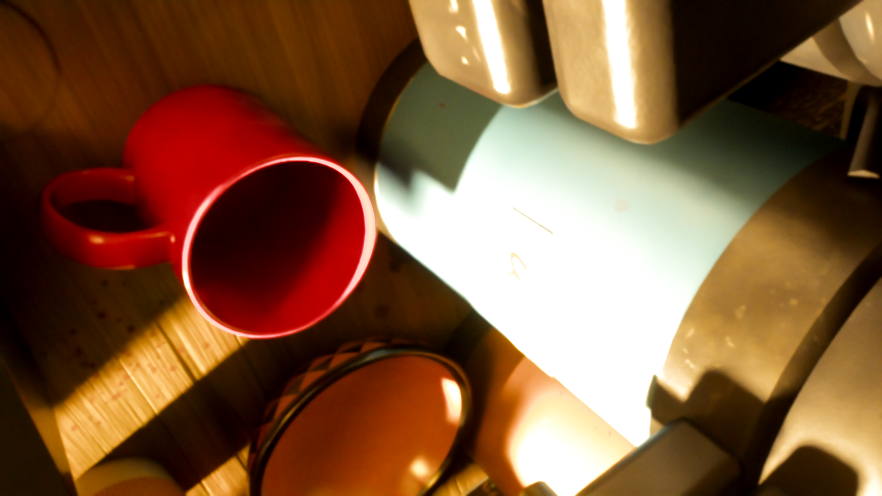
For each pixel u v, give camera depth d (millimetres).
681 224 250
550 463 437
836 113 1665
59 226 266
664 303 247
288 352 439
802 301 215
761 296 223
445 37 112
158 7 315
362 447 473
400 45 391
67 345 358
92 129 321
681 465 226
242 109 312
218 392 423
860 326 203
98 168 315
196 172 276
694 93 89
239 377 427
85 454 391
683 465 226
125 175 315
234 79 347
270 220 374
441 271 371
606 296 265
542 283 292
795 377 214
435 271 383
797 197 234
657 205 259
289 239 358
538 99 111
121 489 378
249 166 265
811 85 1683
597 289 269
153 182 297
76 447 386
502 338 493
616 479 226
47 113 308
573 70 93
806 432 208
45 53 298
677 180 260
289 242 356
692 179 257
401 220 382
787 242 225
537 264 292
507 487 478
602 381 277
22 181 314
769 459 219
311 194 355
